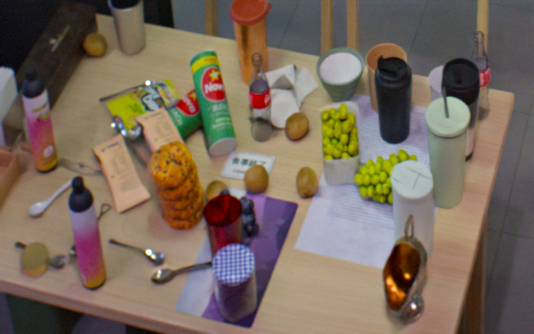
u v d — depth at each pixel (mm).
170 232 2810
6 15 3514
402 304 2583
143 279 2718
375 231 2803
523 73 4356
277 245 2777
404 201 2661
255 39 3073
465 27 4531
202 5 4643
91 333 3618
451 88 2844
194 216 2818
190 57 3218
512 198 3956
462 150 2780
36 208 2854
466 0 4636
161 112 2956
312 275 2720
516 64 4389
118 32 3201
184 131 2981
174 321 2639
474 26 4534
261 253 2762
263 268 2733
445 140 2746
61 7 3258
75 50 3179
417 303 2639
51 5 3568
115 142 2965
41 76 3075
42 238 2803
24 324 3642
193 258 2757
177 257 2760
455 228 2805
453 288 2688
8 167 2894
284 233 2801
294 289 2694
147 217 2842
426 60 4412
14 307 3686
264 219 2831
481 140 2994
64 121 3063
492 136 3003
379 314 2644
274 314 2648
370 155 2966
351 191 2888
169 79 3162
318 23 4561
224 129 2927
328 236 2795
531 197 3957
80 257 2660
